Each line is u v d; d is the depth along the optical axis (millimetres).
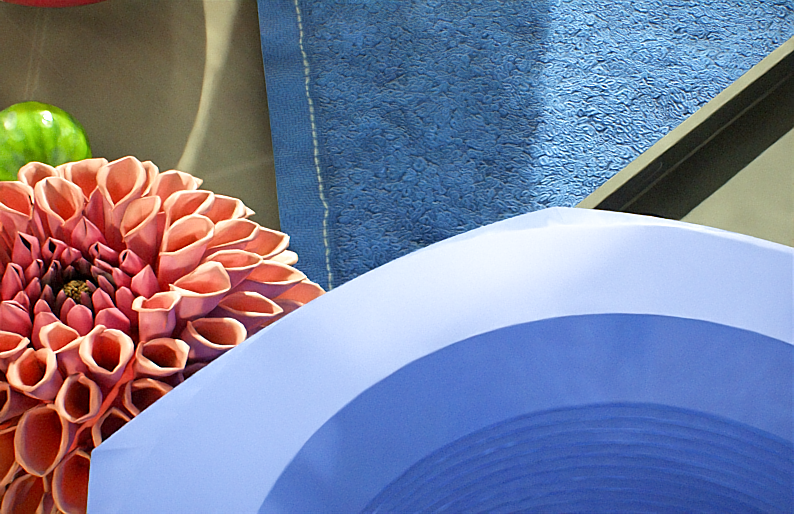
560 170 493
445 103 509
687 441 339
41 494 387
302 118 505
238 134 507
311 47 522
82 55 526
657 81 514
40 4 517
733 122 501
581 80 514
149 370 373
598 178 492
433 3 533
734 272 337
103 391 387
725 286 335
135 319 390
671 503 351
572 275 337
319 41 523
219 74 522
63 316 388
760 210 481
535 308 332
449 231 480
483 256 339
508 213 484
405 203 486
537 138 501
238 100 515
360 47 522
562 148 498
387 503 327
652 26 528
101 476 317
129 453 318
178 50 527
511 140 500
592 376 332
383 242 477
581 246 341
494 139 500
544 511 353
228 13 537
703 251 340
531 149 498
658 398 332
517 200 487
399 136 501
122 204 402
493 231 344
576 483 349
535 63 518
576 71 517
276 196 493
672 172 489
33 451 375
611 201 476
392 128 503
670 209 481
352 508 318
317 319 331
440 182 490
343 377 323
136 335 392
